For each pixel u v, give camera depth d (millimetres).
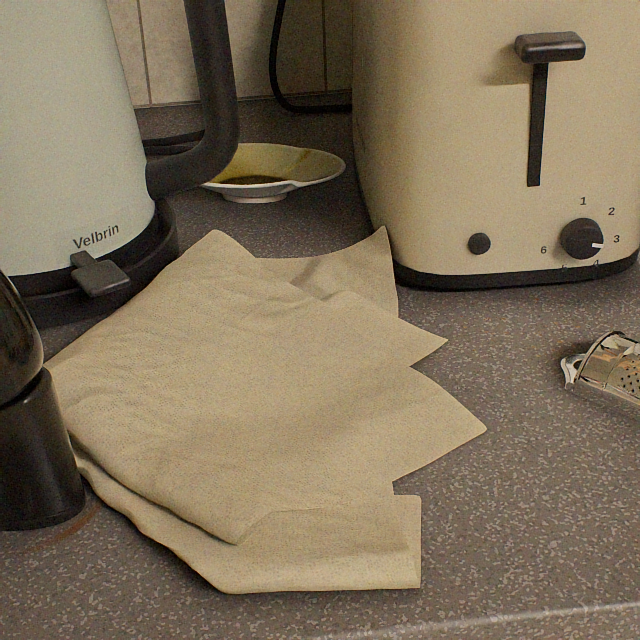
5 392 486
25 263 663
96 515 533
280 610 477
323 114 951
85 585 494
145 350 600
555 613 472
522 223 664
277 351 623
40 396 499
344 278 706
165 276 669
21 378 488
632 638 484
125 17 938
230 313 646
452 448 563
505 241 669
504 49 612
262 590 478
